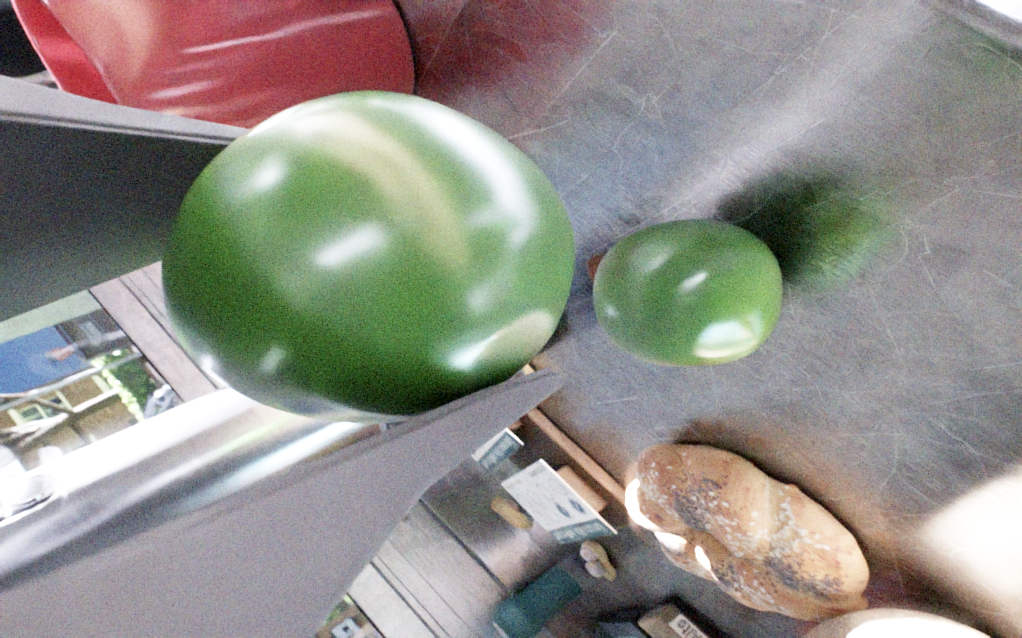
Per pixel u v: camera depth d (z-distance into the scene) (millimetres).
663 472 241
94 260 86
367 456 53
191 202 64
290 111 67
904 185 136
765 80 144
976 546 182
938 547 193
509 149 71
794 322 181
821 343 178
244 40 197
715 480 222
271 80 206
